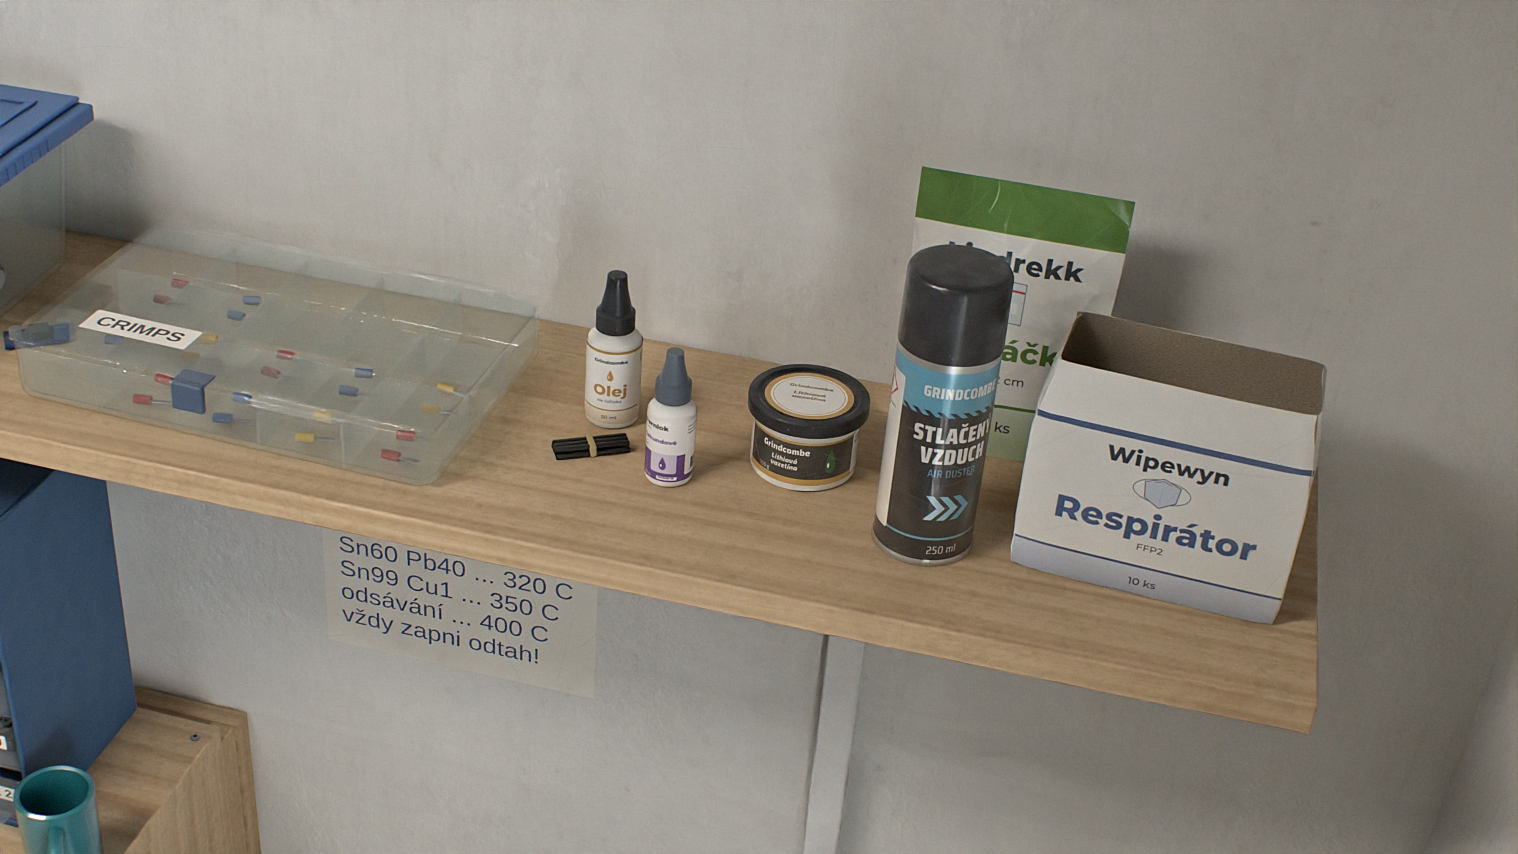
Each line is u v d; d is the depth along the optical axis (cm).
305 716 149.3
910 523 103.5
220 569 143.4
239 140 123.7
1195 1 104.5
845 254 117.6
